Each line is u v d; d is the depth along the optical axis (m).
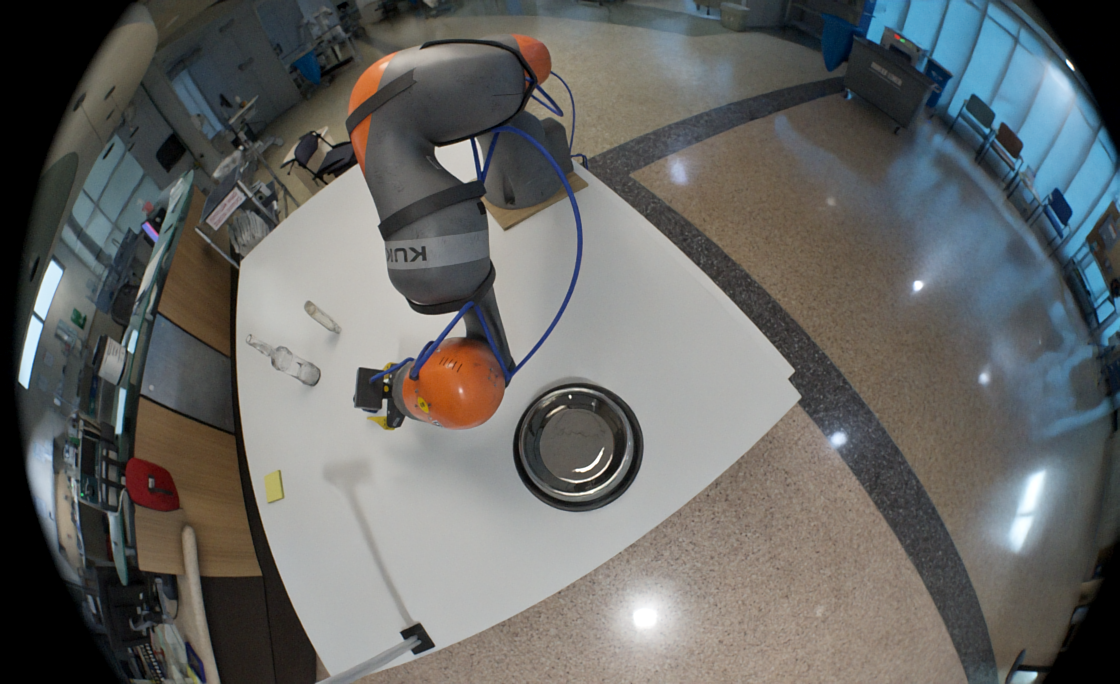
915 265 1.556
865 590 0.944
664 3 3.999
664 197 1.841
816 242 1.656
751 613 1.007
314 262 0.937
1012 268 1.482
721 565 1.108
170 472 0.570
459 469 0.649
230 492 0.851
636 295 0.772
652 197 1.846
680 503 0.592
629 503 0.601
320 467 0.663
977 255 1.560
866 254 1.607
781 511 1.161
